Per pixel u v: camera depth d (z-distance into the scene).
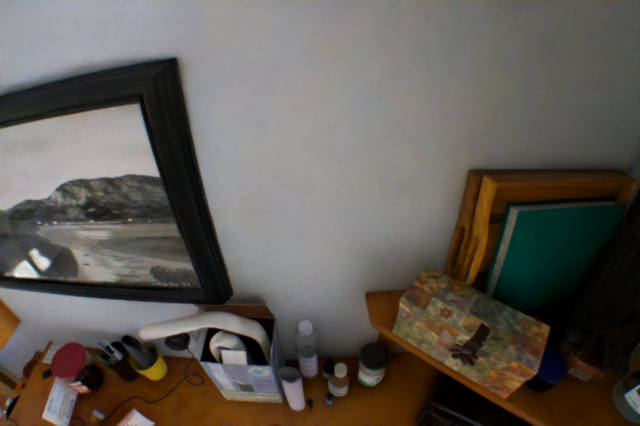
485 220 0.434
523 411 0.378
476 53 0.351
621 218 0.442
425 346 0.486
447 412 0.495
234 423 0.644
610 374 0.341
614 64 0.340
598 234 0.443
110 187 0.401
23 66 0.325
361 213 0.503
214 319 0.518
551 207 0.436
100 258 0.490
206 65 0.357
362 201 0.489
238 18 0.325
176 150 0.364
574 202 0.449
